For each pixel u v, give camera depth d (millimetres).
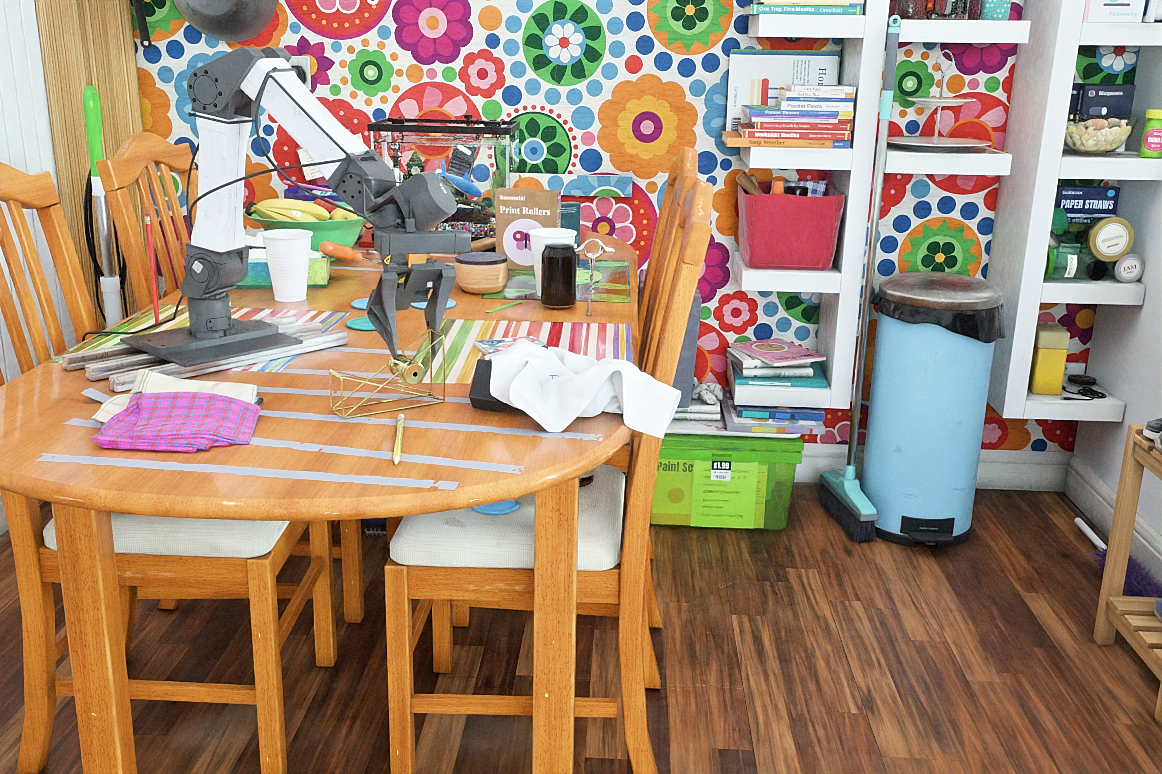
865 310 2863
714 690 2248
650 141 3069
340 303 2127
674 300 1664
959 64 2976
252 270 2221
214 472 1304
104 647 1668
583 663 2334
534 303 2161
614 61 3012
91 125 2843
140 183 2357
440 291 1544
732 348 3116
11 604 2536
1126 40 2681
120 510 1243
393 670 1858
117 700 1706
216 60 1570
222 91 1580
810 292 3170
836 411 3268
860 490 2982
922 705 2216
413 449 1387
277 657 1886
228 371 1689
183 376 1646
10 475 1293
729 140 2797
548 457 1370
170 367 1629
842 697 2236
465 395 1599
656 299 2260
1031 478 3283
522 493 1308
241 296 2164
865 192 2809
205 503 1229
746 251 2899
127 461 1332
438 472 1316
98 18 3001
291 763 2002
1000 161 2792
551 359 1556
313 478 1291
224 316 1732
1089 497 3109
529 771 1991
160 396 1459
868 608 2587
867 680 2297
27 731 1935
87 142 3095
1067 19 2673
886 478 2905
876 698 2235
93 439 1363
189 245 1684
